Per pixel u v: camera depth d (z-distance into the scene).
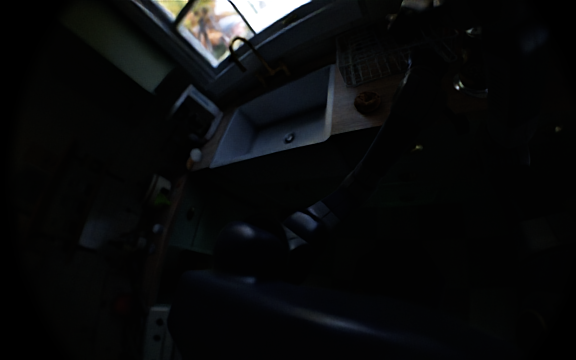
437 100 0.178
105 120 0.963
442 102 0.176
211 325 0.132
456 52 0.378
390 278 0.771
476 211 0.821
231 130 1.068
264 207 1.658
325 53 0.828
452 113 0.225
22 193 0.415
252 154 0.740
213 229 1.232
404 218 1.076
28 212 0.450
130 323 0.821
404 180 0.686
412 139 0.236
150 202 1.023
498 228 0.703
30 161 0.459
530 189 0.144
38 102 0.513
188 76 1.048
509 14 0.057
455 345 0.057
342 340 0.081
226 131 1.036
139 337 0.686
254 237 0.201
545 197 0.121
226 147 1.028
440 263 0.832
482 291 0.625
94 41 0.486
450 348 0.055
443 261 0.826
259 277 0.182
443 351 0.055
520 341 0.079
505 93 0.115
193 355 0.124
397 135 0.246
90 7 0.413
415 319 0.087
